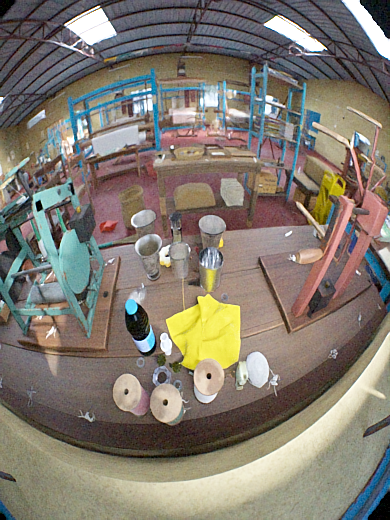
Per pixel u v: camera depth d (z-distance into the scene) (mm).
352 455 70
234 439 402
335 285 441
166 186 2872
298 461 105
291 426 202
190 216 2224
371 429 66
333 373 324
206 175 3148
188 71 6180
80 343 410
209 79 6508
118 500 92
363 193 276
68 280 332
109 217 2348
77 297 468
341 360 338
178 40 4360
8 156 4672
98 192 3029
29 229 2529
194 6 2254
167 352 411
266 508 79
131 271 613
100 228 2135
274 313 481
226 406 337
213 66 6070
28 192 205
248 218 1996
